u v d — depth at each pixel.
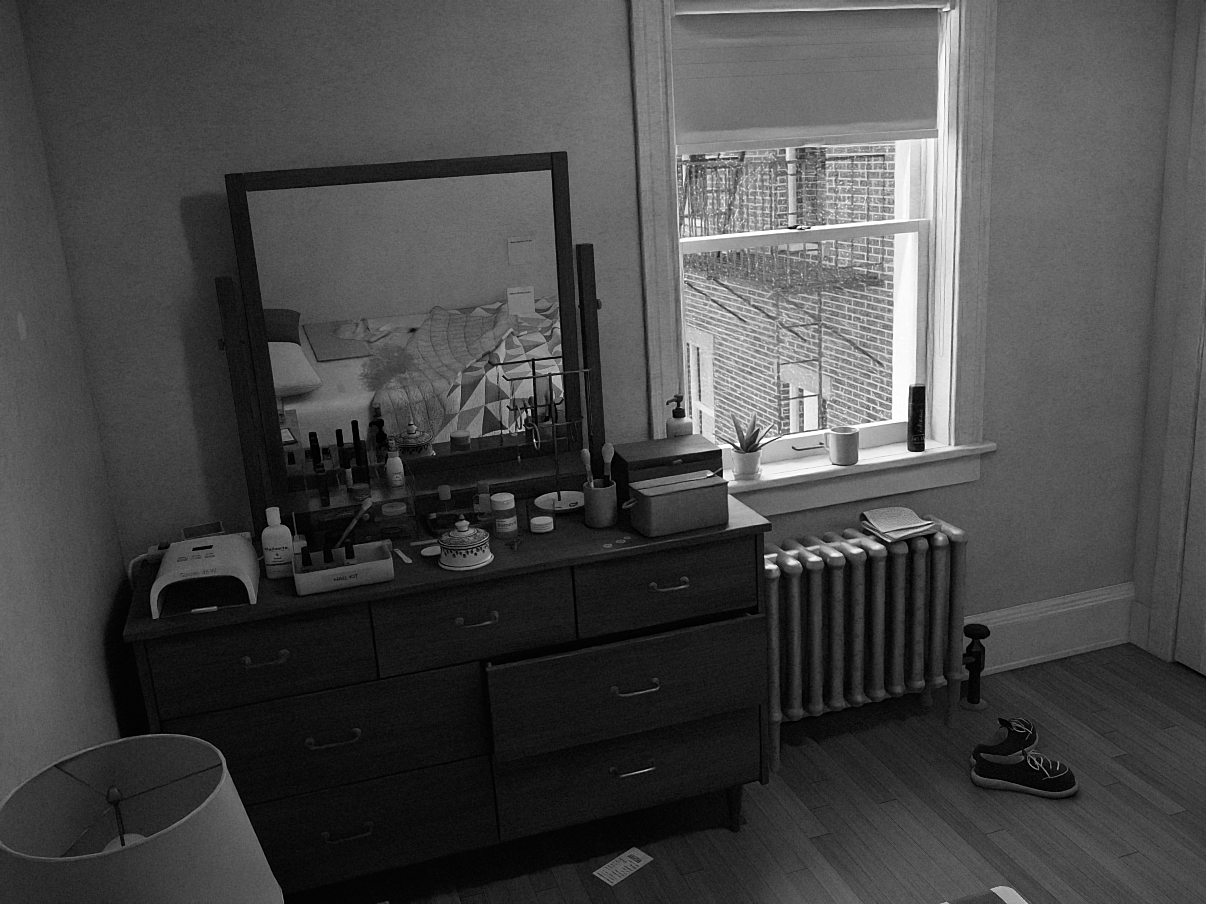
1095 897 2.423
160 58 2.330
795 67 2.829
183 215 2.421
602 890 2.554
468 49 2.517
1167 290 3.243
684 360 2.875
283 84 2.417
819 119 2.883
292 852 2.332
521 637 2.370
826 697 3.017
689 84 2.754
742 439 3.011
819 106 2.874
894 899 2.461
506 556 2.363
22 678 1.545
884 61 2.900
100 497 2.380
